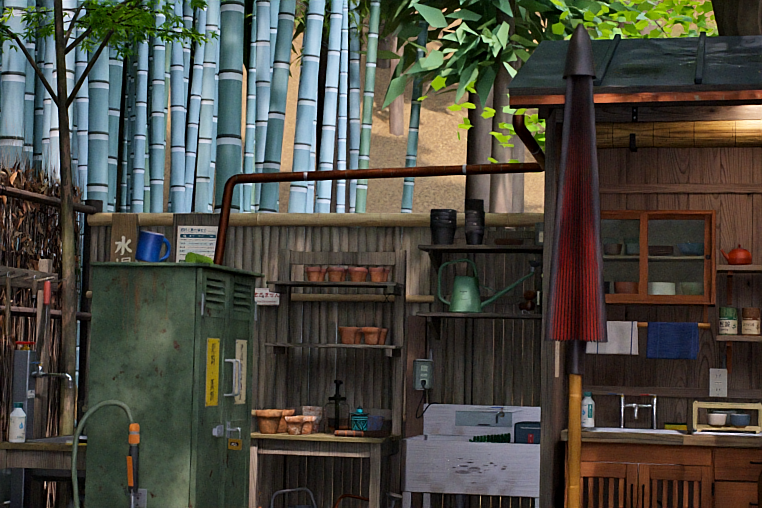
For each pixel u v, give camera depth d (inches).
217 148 320.75
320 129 941.55
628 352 250.48
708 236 249.33
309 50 453.45
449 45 764.15
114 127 402.25
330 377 275.36
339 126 697.88
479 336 269.89
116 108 402.77
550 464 238.78
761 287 256.12
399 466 266.45
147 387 194.50
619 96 222.78
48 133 424.92
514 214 269.63
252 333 214.95
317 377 276.48
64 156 264.89
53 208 278.12
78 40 265.69
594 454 240.35
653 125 235.06
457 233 270.25
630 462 239.00
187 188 558.97
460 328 270.60
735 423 239.01
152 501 193.19
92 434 195.70
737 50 249.29
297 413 271.95
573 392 194.40
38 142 493.63
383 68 1647.28
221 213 276.83
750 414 254.96
